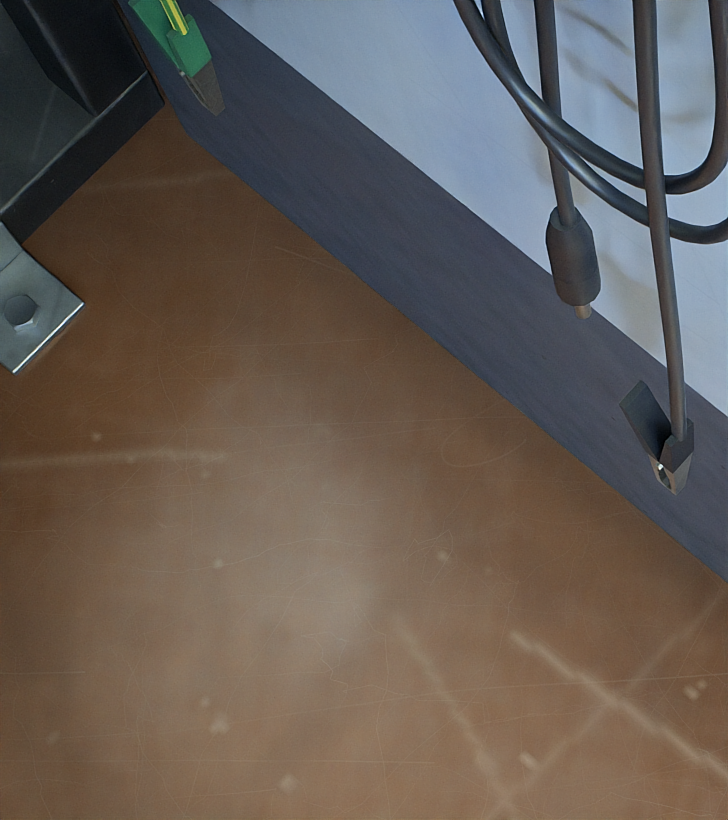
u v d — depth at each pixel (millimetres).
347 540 771
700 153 411
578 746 743
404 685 752
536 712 748
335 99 579
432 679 753
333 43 536
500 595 762
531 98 369
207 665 756
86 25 750
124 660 758
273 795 740
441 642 757
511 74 366
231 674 755
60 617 764
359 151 648
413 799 738
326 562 768
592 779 739
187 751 746
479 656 755
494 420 785
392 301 794
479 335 731
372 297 802
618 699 748
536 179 503
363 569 767
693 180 348
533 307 645
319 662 756
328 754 744
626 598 761
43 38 741
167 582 767
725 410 543
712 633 755
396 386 790
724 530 697
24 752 747
